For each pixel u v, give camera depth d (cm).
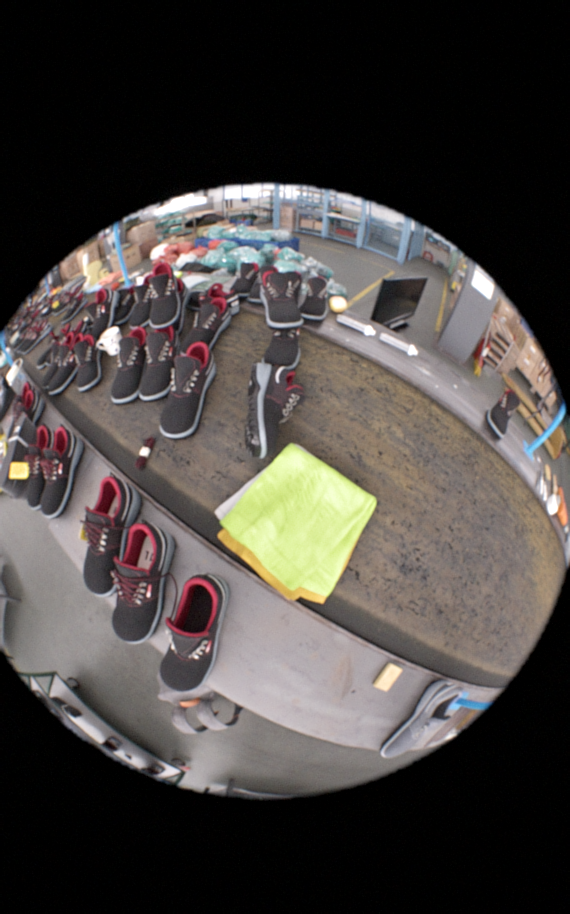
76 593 122.1
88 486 65.9
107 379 80.9
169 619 43.2
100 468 67.9
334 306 90.5
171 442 70.5
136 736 87.6
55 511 58.8
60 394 80.3
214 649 49.5
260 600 56.6
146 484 66.1
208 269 217.8
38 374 88.3
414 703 44.3
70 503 64.0
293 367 76.6
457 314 149.4
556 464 160.6
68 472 62.8
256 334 87.1
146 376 70.7
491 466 69.2
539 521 61.4
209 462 68.3
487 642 48.3
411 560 59.3
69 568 127.2
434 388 80.1
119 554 55.9
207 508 64.0
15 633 101.2
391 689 47.1
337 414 73.9
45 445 67.0
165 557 54.6
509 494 65.6
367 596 56.6
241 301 97.1
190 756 85.5
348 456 69.1
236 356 82.4
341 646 52.5
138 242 266.8
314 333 88.2
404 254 281.0
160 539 52.0
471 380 187.6
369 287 242.1
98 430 72.6
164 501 64.5
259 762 86.4
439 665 48.2
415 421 74.0
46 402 79.5
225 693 48.1
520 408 172.1
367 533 61.9
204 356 74.7
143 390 69.7
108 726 74.2
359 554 60.1
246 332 87.6
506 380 188.1
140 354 73.2
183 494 65.2
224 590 50.3
